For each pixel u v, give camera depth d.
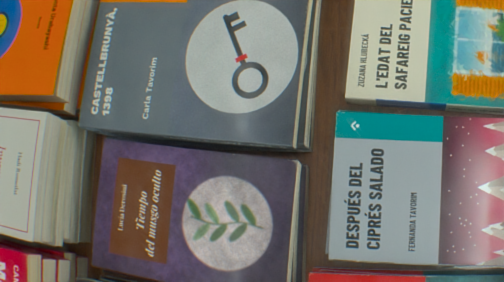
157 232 0.505
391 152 0.552
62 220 0.504
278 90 0.527
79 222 0.537
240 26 0.539
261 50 0.535
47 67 0.489
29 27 0.502
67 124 0.530
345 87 0.604
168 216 0.508
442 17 0.595
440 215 0.539
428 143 0.554
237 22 0.540
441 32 0.591
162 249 0.501
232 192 0.515
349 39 0.615
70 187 0.524
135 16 0.541
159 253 0.500
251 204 0.512
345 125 0.557
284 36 0.537
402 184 0.545
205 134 0.518
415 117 0.559
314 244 0.567
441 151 0.553
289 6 0.543
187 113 0.522
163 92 0.526
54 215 0.491
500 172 0.549
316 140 0.591
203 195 0.513
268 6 0.543
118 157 0.520
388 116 0.559
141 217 0.508
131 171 0.517
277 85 0.528
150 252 0.500
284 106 0.524
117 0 0.544
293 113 0.523
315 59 0.590
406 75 0.581
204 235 0.505
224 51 0.534
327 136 0.592
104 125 0.518
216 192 0.514
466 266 0.564
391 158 0.551
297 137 0.537
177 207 0.511
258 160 0.521
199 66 0.531
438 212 0.540
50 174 0.481
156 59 0.533
